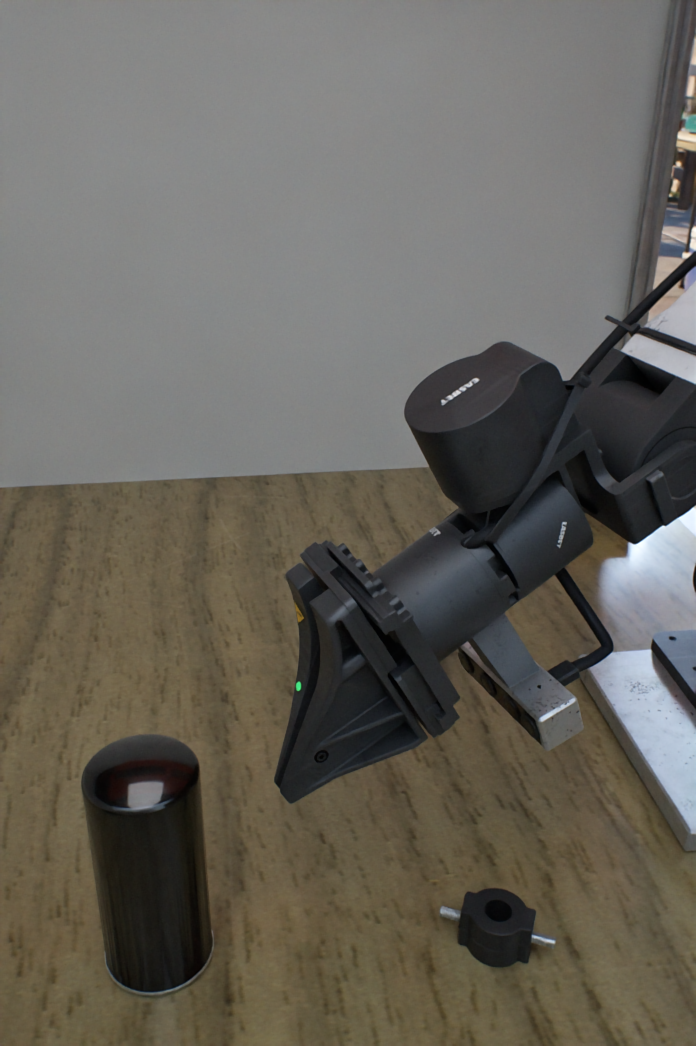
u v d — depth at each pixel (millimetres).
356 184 942
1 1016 487
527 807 621
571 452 465
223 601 836
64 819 606
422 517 984
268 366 1014
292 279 975
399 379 1042
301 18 870
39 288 944
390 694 479
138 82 874
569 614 826
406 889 561
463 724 694
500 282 1009
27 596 839
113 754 468
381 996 500
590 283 1024
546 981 509
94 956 519
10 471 1025
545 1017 490
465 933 523
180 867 466
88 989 501
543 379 449
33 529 949
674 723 671
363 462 1081
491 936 506
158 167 909
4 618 808
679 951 527
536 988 505
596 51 919
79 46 854
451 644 482
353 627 451
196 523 965
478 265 997
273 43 876
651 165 962
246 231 947
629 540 491
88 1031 480
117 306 962
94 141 891
